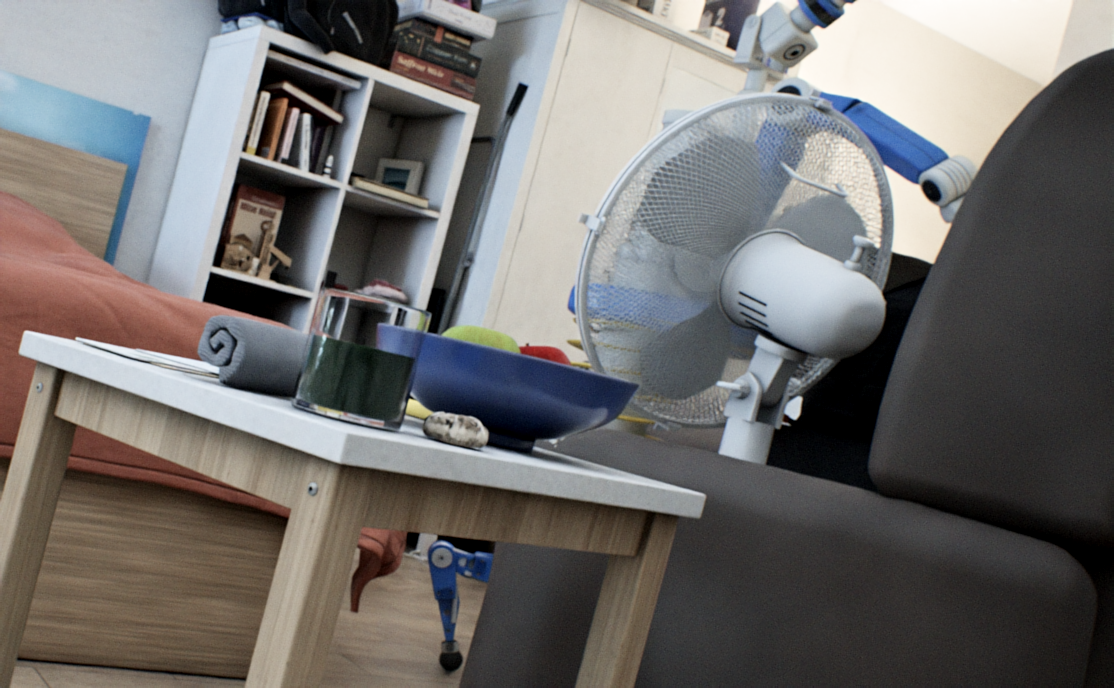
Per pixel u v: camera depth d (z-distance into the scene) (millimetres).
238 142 3667
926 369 1172
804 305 1400
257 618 2128
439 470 853
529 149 3942
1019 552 1078
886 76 5406
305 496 826
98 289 1953
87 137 3850
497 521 935
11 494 1088
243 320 961
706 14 4389
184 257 3771
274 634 825
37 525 1089
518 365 974
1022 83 5813
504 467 897
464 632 2976
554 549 1410
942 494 1160
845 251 1622
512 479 905
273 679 818
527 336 4039
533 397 985
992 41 5482
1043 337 1124
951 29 5457
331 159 3853
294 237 4046
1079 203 1118
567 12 3937
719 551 1264
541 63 3994
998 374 1140
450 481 893
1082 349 1106
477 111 4023
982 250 1156
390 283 4185
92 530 1973
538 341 4061
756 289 1466
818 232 1539
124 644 2024
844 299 1379
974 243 1160
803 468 1641
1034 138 1142
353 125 3862
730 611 1243
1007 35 5371
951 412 1158
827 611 1173
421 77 3936
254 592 2119
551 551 1412
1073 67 1128
